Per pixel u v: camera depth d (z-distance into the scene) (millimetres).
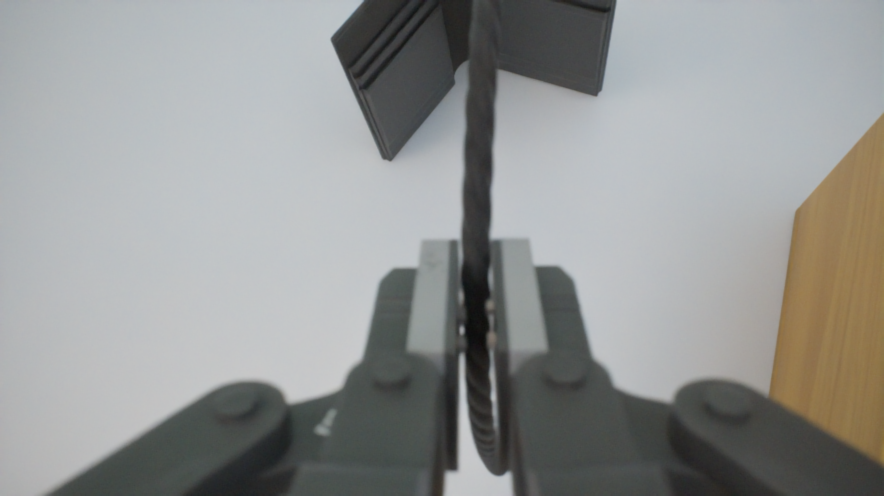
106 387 375
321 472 72
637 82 394
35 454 368
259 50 431
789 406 299
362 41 310
